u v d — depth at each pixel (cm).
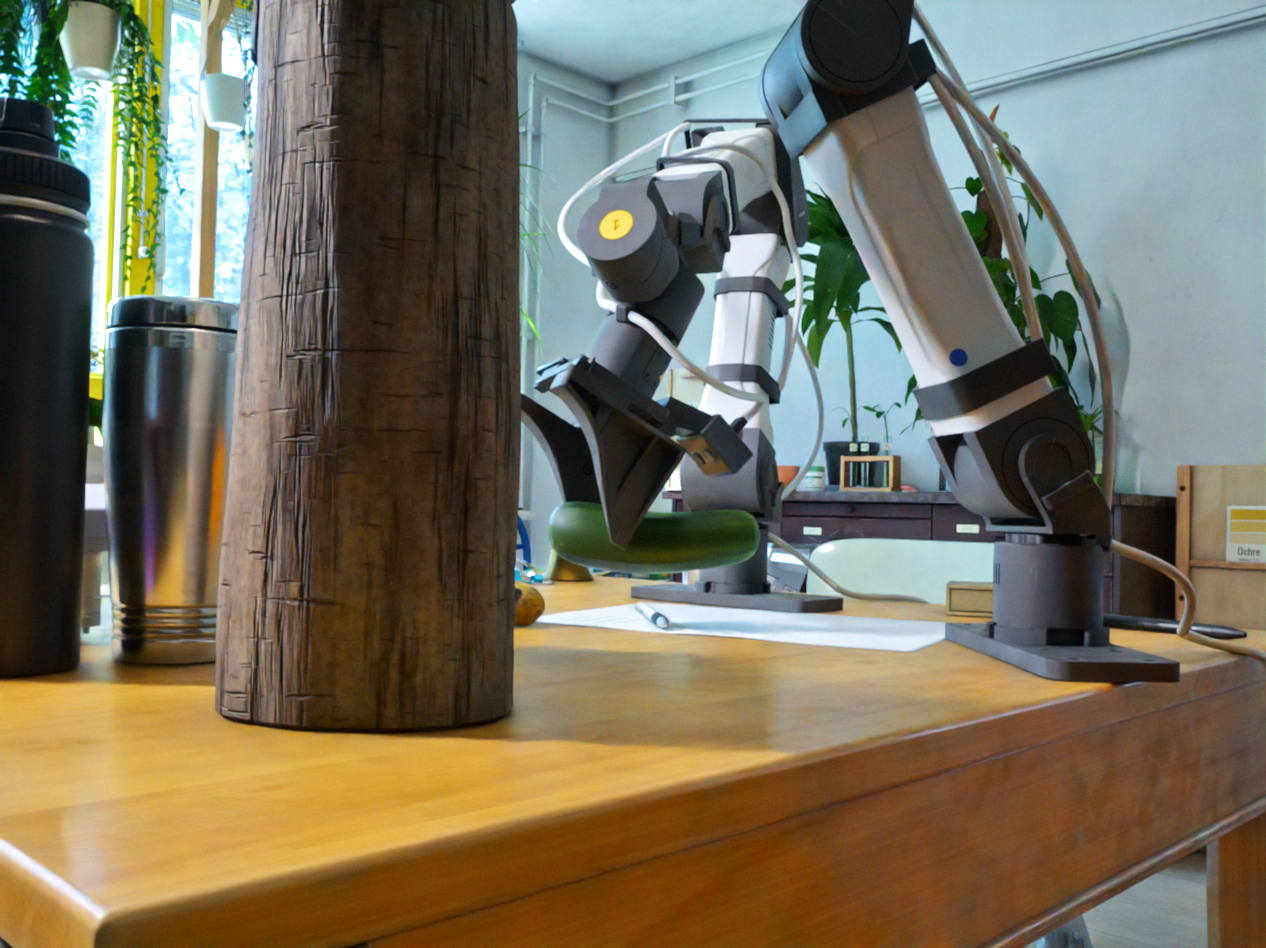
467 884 29.3
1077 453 65.2
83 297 55.2
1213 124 302.3
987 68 336.3
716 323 105.5
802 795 39.6
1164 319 309.1
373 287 42.0
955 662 65.8
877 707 49.8
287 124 42.9
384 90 42.1
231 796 32.3
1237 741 74.7
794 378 394.5
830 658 66.3
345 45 41.9
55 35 238.0
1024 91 339.7
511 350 45.7
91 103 284.9
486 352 44.0
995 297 66.6
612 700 50.0
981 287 66.4
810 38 63.0
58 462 53.7
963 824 48.9
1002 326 66.4
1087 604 66.2
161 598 57.3
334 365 41.9
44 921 24.8
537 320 412.7
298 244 42.4
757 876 38.8
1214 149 301.9
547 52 415.5
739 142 99.6
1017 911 52.4
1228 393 297.2
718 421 83.6
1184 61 308.1
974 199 349.7
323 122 42.1
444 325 42.8
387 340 42.0
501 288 45.1
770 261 105.9
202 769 35.5
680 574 377.4
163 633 57.4
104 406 58.3
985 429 65.2
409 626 41.9
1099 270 322.0
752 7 374.5
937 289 66.0
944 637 78.9
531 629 78.3
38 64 236.8
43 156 53.5
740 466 84.0
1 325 52.0
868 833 43.6
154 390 56.8
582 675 57.3
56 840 27.8
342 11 42.0
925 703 51.2
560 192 427.1
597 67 428.5
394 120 42.3
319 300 42.0
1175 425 306.1
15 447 52.2
